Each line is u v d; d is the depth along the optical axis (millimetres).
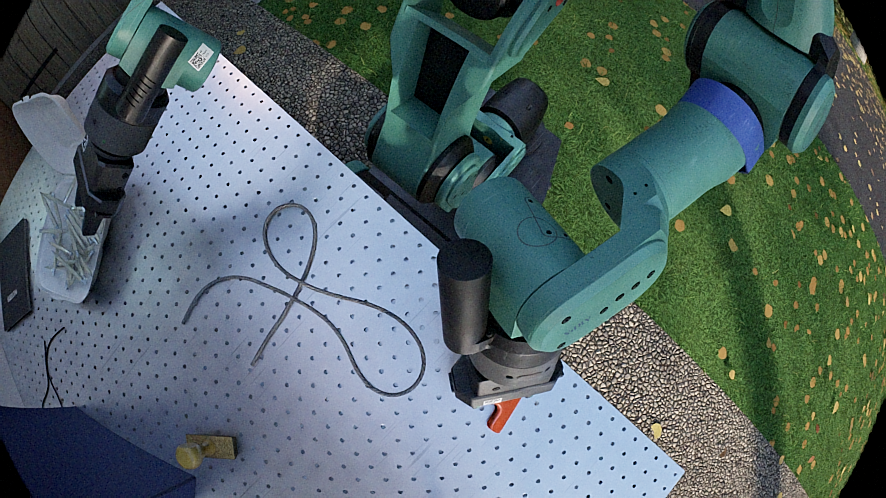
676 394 1145
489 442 459
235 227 519
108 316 482
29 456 213
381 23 1474
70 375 454
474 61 442
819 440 1065
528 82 999
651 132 247
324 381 474
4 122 998
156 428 446
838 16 2040
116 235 513
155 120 345
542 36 1475
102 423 440
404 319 495
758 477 1051
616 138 1365
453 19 1485
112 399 451
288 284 502
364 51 1435
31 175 539
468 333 270
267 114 563
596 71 1440
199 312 489
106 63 602
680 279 1242
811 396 1123
